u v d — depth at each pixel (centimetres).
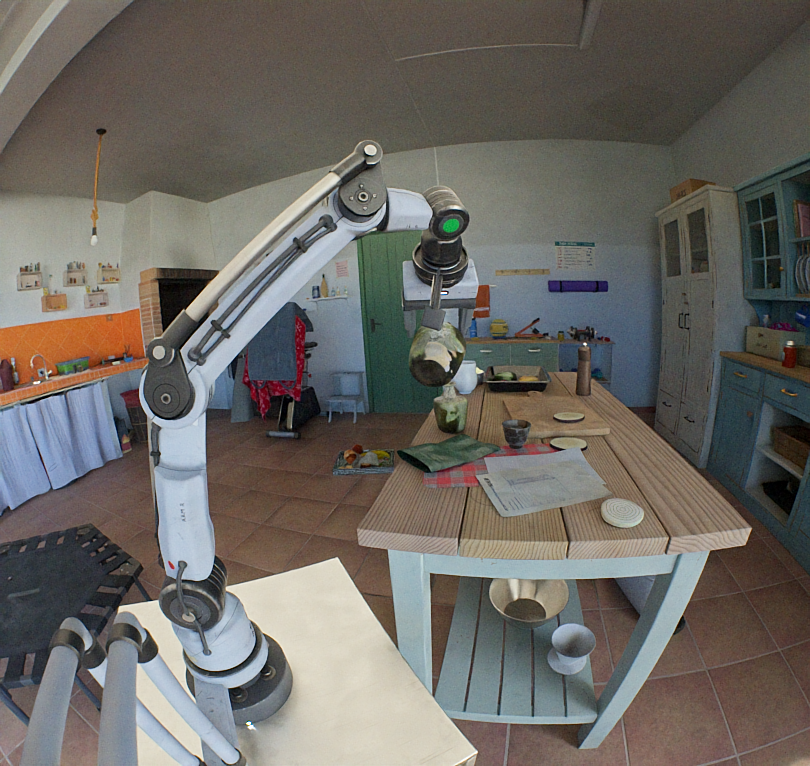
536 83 199.3
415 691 38.8
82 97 129.8
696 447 206.4
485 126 279.4
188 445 33.0
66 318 280.4
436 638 111.8
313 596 59.4
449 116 262.1
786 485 133.5
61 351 276.8
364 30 145.6
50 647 10.8
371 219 31.8
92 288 310.7
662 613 45.2
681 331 231.2
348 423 379.3
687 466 55.6
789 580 84.1
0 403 171.0
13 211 196.8
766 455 133.2
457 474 65.7
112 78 126.8
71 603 82.8
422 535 48.1
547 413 91.8
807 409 100.0
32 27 55.9
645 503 47.3
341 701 37.3
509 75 192.9
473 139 309.3
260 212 397.3
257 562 158.4
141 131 200.5
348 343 404.2
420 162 336.9
